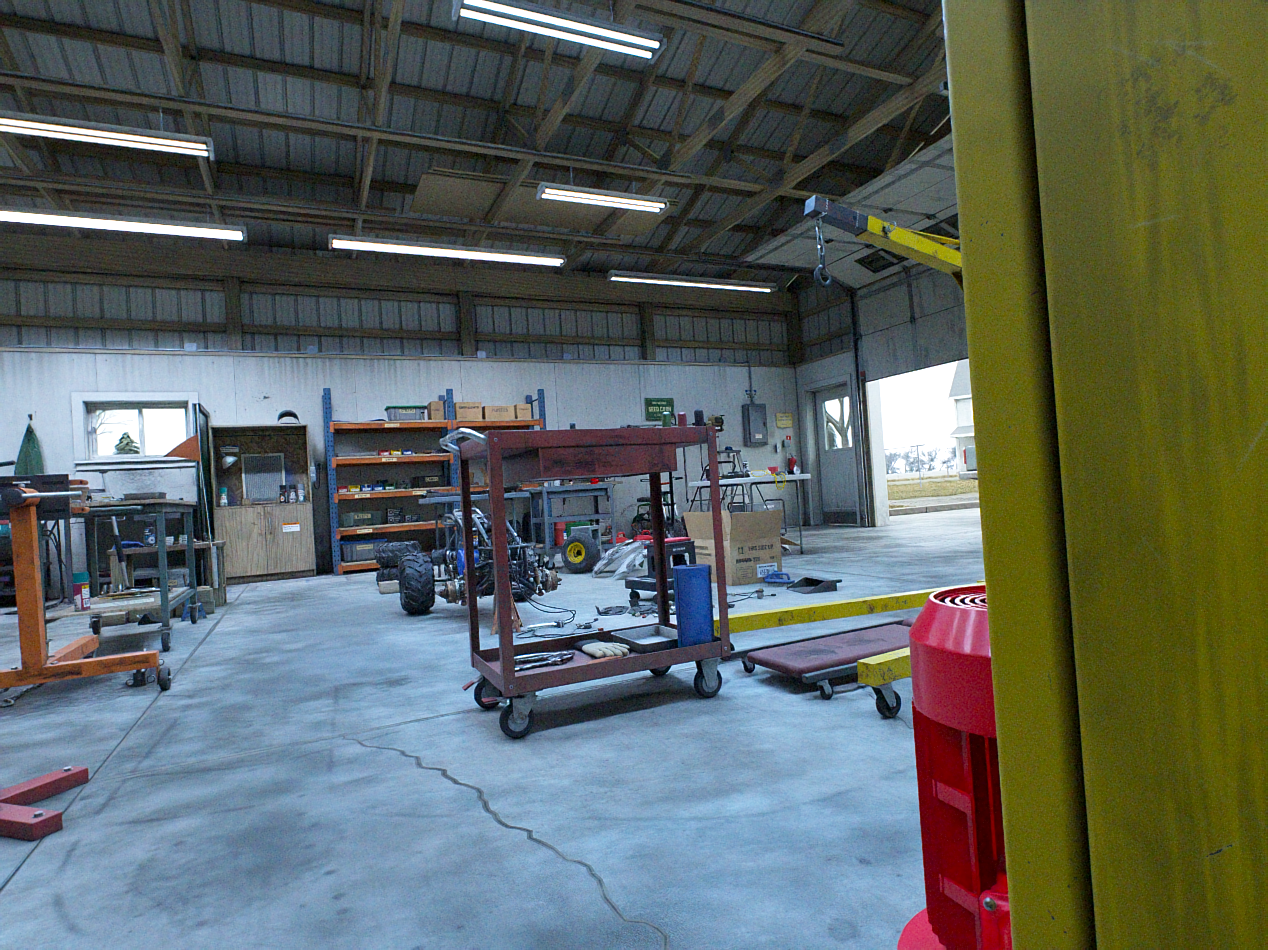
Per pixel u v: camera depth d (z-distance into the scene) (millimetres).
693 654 2184
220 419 7581
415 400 8449
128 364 7255
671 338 10184
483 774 1734
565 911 1136
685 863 1258
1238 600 165
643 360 9754
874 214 7424
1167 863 182
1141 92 178
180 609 4986
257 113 5069
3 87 5779
